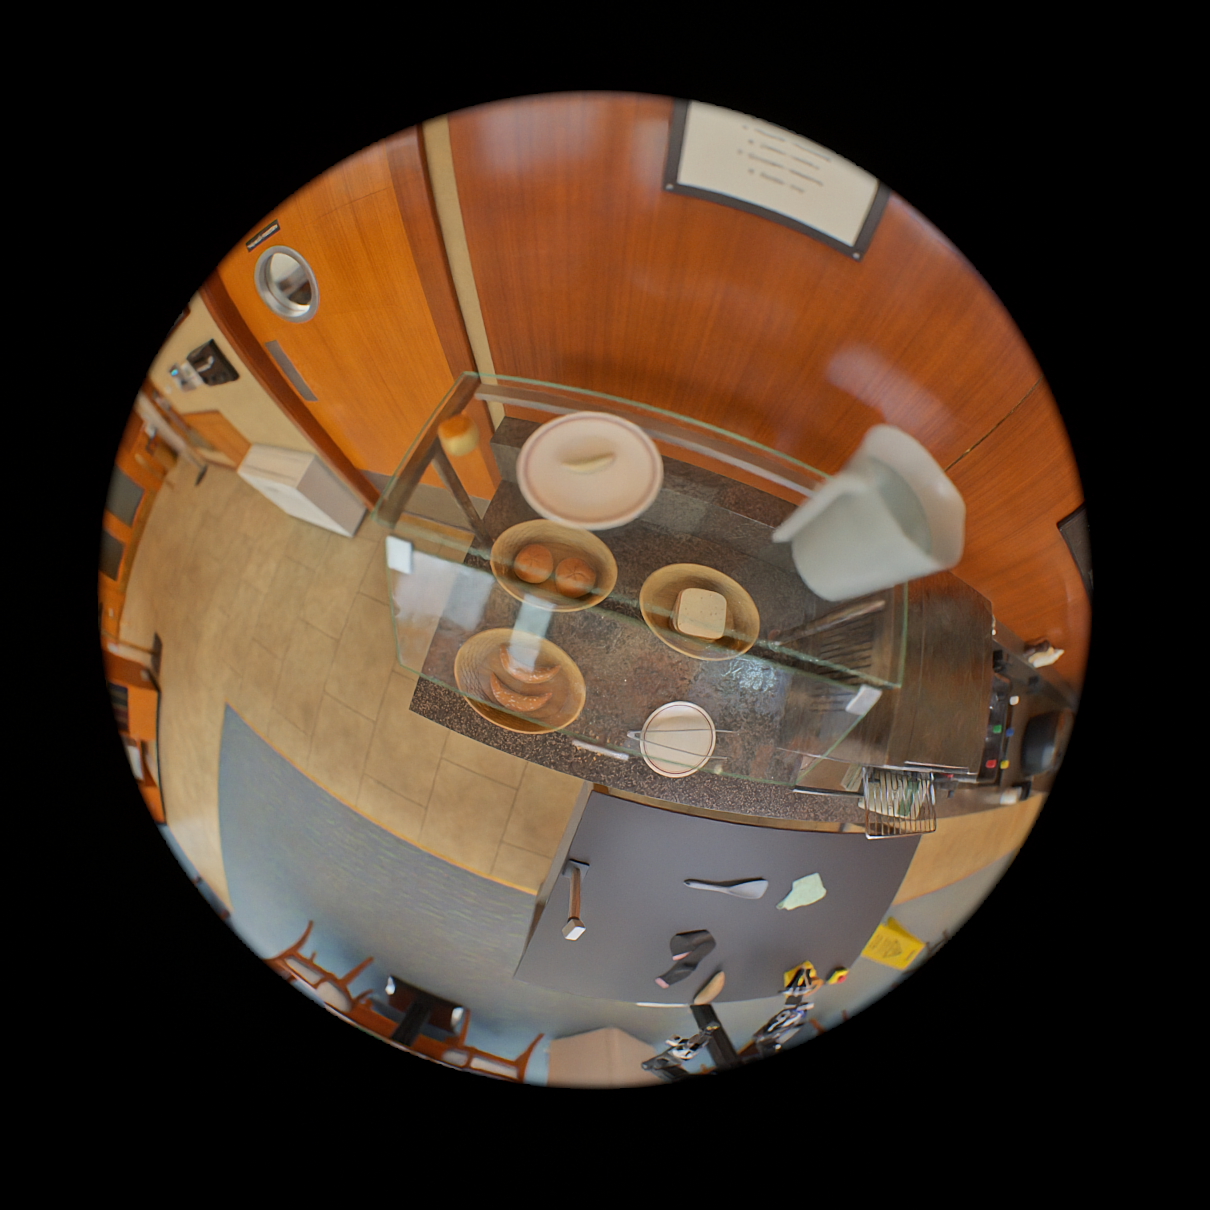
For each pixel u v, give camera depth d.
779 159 0.127
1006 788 0.622
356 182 0.203
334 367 0.773
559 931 0.733
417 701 0.755
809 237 0.224
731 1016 0.982
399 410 0.957
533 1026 0.975
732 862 0.808
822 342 0.365
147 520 1.870
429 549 1.815
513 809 1.472
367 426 1.087
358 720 1.546
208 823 1.138
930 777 0.458
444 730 1.564
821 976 0.598
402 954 1.116
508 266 0.395
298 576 1.748
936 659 0.423
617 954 0.707
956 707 0.398
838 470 0.586
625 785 0.721
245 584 1.716
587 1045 0.821
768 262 0.287
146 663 1.418
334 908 1.161
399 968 1.066
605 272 0.383
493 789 1.496
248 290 0.387
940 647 0.429
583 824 0.845
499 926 1.261
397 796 1.449
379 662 1.638
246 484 1.948
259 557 1.774
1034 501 0.298
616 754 0.472
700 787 0.720
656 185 0.228
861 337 0.321
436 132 0.128
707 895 0.776
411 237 0.331
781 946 0.688
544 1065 0.757
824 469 0.603
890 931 0.928
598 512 0.407
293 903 1.101
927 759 0.375
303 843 1.283
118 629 1.383
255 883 1.073
